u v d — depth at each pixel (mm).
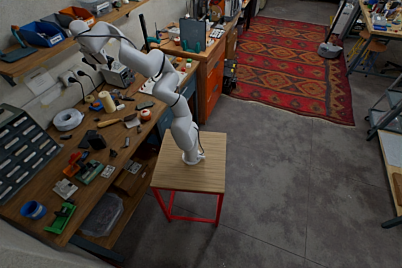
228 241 1675
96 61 1005
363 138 2385
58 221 921
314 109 2710
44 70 1205
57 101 1340
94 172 1064
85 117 1382
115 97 1520
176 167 1267
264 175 2075
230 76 2693
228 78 2777
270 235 1702
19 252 578
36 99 1198
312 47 3854
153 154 2018
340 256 1596
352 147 2299
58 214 913
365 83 3100
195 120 2423
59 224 913
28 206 930
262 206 1866
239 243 1665
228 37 2864
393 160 1922
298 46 3879
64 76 1292
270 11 5132
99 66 1586
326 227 1739
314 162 2172
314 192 1949
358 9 3564
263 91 2964
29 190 1035
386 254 1604
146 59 813
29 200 1000
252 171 2107
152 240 1683
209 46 1930
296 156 2224
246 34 4231
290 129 2485
